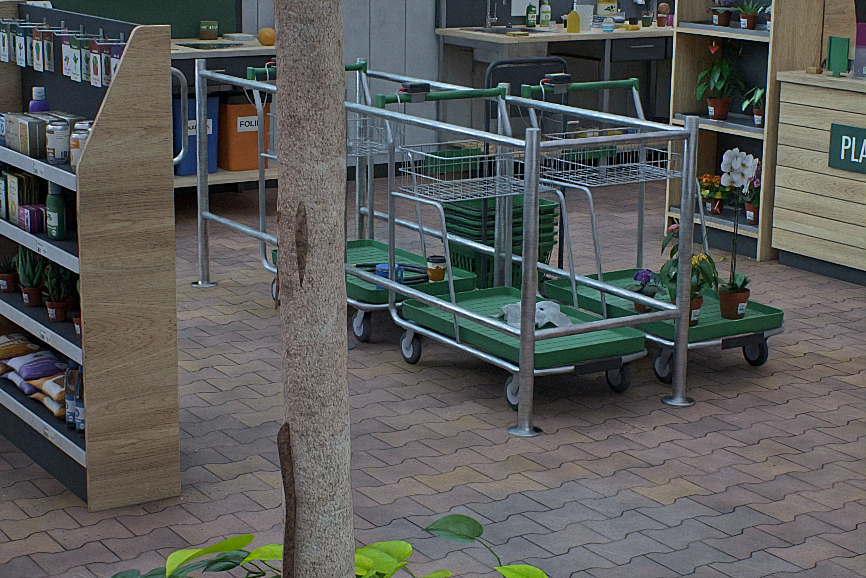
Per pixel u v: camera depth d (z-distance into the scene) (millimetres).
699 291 6431
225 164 9214
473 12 10437
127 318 4726
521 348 5478
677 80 8540
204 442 5404
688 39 8525
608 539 4642
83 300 4643
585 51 10458
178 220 8970
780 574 4419
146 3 9253
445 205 7185
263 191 7094
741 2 8497
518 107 6550
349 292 6606
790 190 7946
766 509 4883
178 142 8971
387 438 5467
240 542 2550
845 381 6174
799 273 7916
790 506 4909
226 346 6532
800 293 7521
